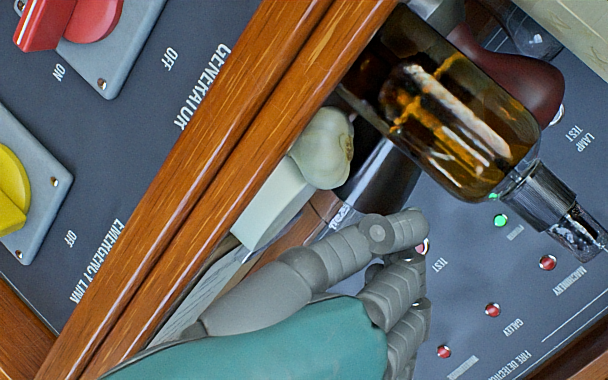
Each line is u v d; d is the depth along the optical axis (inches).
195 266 11.51
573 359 22.16
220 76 9.94
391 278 9.12
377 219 9.24
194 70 13.29
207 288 18.99
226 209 10.75
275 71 9.54
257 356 7.21
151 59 13.67
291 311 7.85
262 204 14.00
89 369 13.61
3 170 15.70
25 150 15.62
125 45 13.37
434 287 24.53
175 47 13.32
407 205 23.96
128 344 12.81
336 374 7.66
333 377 7.64
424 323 9.92
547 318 23.00
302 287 8.14
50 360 13.97
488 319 23.99
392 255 10.04
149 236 11.57
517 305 23.33
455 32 13.57
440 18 13.24
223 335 7.43
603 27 10.69
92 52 13.80
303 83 9.43
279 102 9.70
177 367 6.81
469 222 23.14
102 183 15.38
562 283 22.38
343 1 8.80
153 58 13.64
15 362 16.76
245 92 9.81
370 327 8.07
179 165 10.79
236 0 12.39
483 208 22.76
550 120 13.33
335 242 8.81
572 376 21.30
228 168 10.48
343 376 7.74
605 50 11.11
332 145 12.75
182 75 13.46
